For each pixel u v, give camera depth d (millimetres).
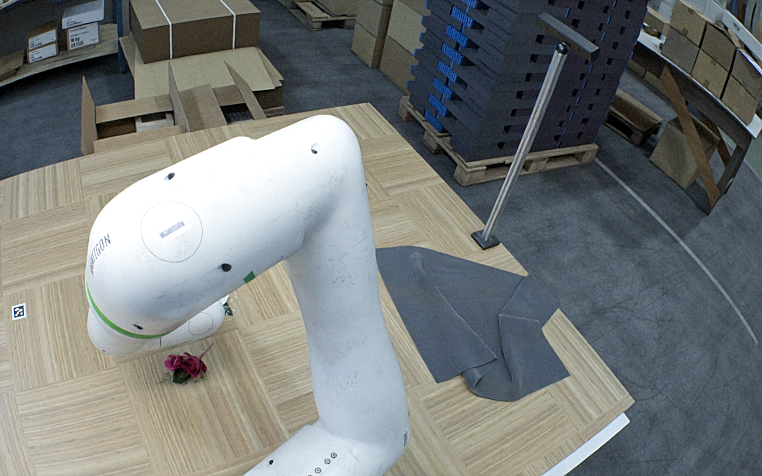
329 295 539
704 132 3467
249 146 436
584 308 2408
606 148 3648
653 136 4028
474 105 2737
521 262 2575
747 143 2743
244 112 2329
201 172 401
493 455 917
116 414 846
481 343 1092
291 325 1070
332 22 4478
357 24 3876
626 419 1007
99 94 3111
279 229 429
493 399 1009
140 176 1326
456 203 1454
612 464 1785
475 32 2567
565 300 2428
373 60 3833
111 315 411
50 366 876
